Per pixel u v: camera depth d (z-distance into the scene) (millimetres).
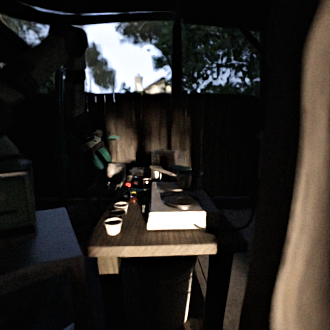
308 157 333
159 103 3138
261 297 440
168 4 2808
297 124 339
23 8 2820
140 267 835
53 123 3065
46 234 638
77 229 2328
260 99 3046
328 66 308
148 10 2940
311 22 306
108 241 660
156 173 1302
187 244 648
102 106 3085
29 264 478
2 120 495
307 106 317
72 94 756
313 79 310
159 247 640
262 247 457
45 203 3134
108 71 28372
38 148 3117
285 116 374
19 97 524
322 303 392
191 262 872
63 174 2782
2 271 459
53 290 1351
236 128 3291
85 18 2868
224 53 8555
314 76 309
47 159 3158
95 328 1088
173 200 812
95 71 27047
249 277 512
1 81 496
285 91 368
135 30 12606
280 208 392
